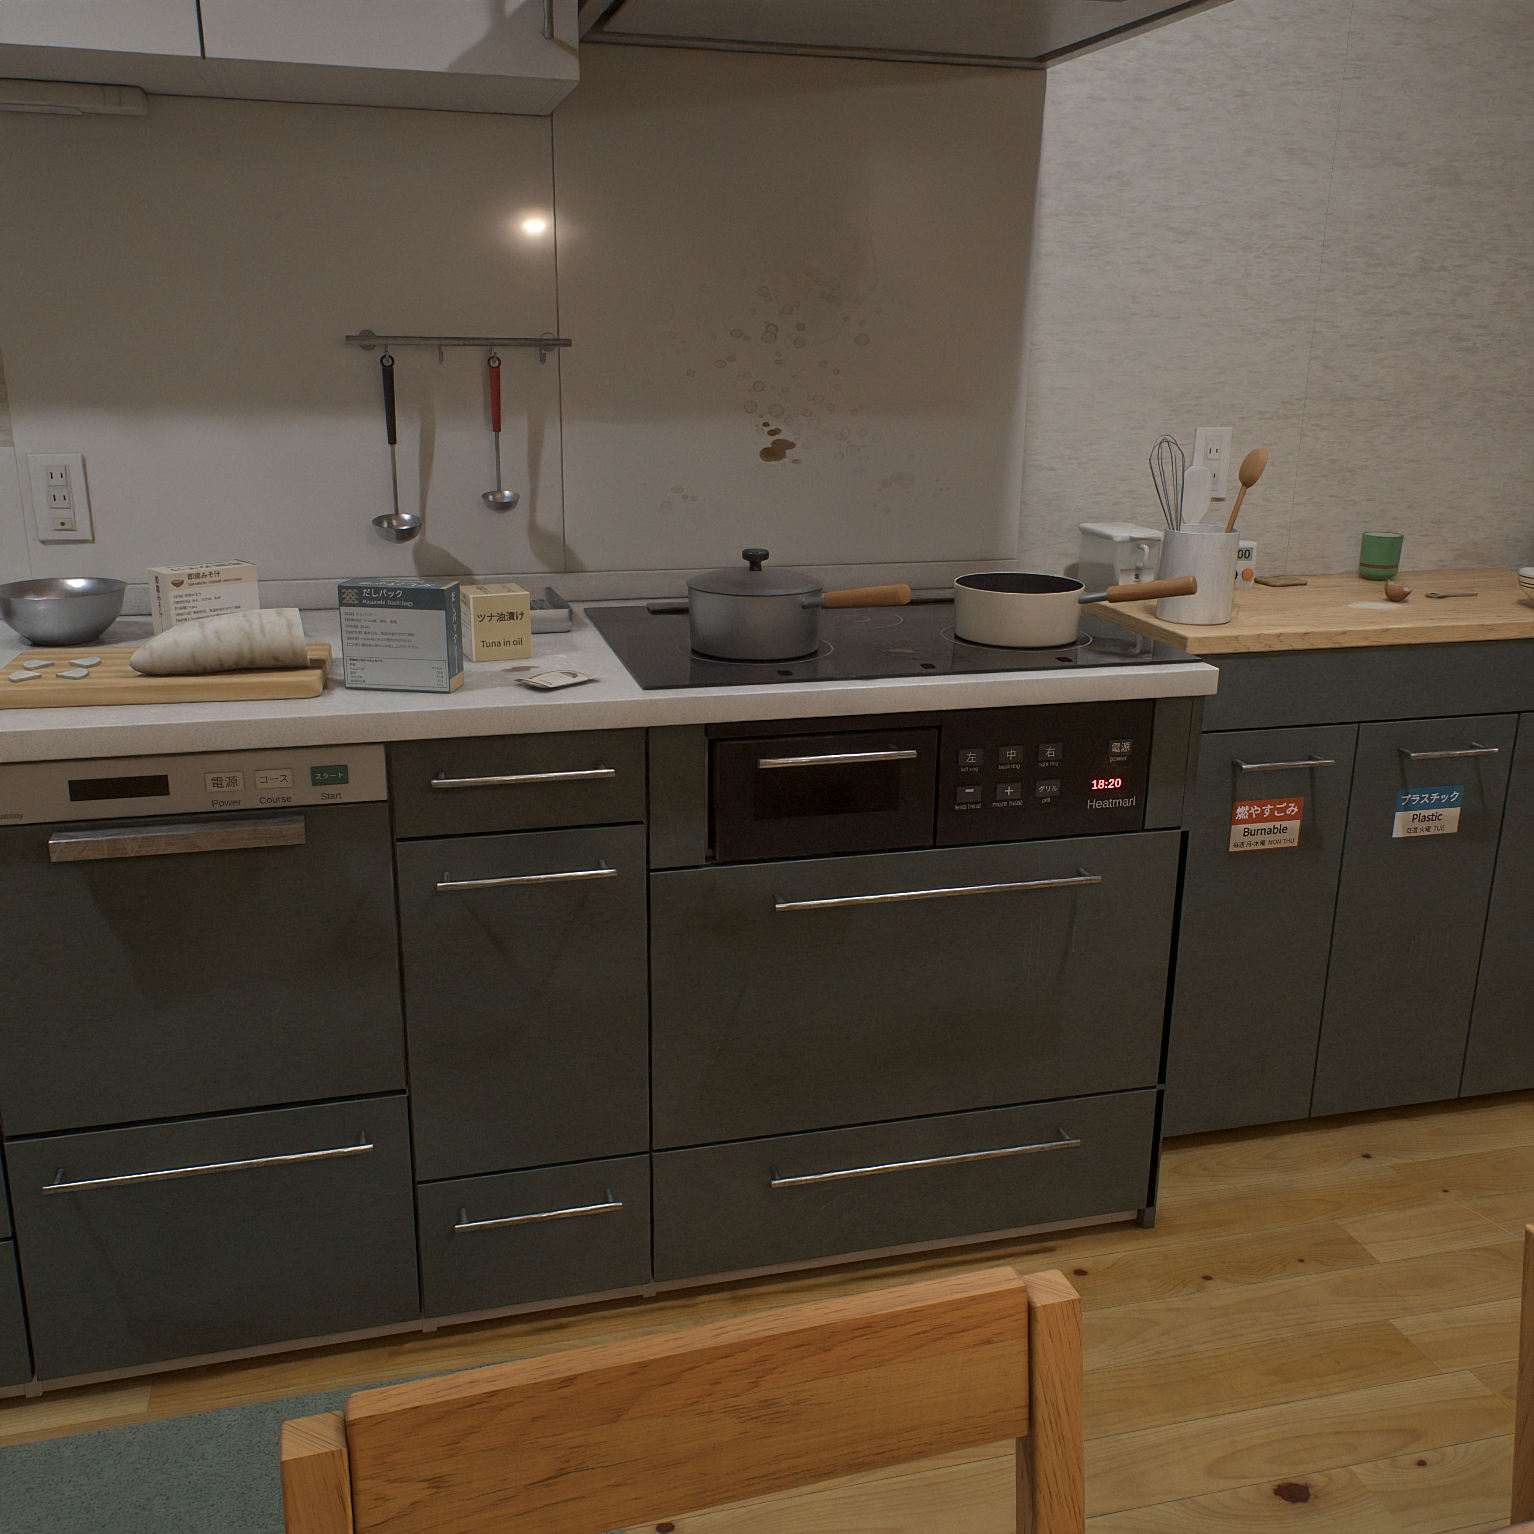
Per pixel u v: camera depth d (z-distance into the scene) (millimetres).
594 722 1730
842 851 1911
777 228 2260
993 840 1942
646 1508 749
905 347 2363
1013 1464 1738
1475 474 2707
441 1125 1849
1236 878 2276
